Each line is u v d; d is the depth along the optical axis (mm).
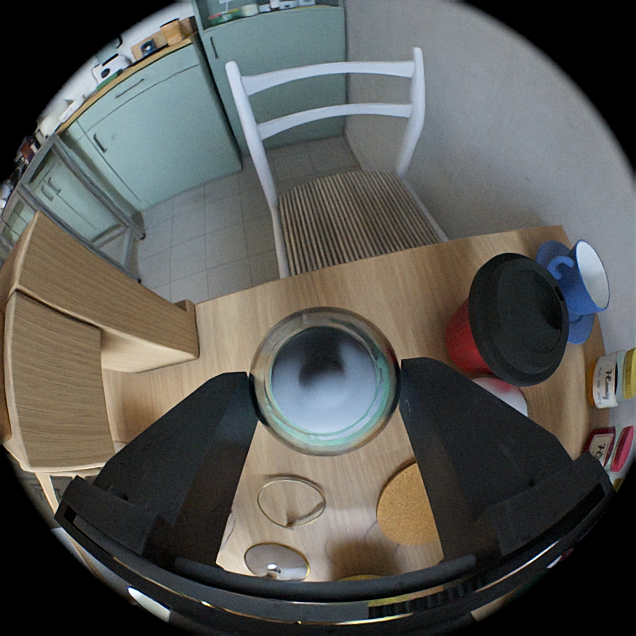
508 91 230
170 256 1133
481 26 122
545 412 198
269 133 452
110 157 761
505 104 262
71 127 429
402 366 98
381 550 175
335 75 858
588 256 189
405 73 361
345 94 982
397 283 247
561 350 118
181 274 1100
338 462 205
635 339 133
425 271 249
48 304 70
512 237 257
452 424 61
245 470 206
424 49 348
